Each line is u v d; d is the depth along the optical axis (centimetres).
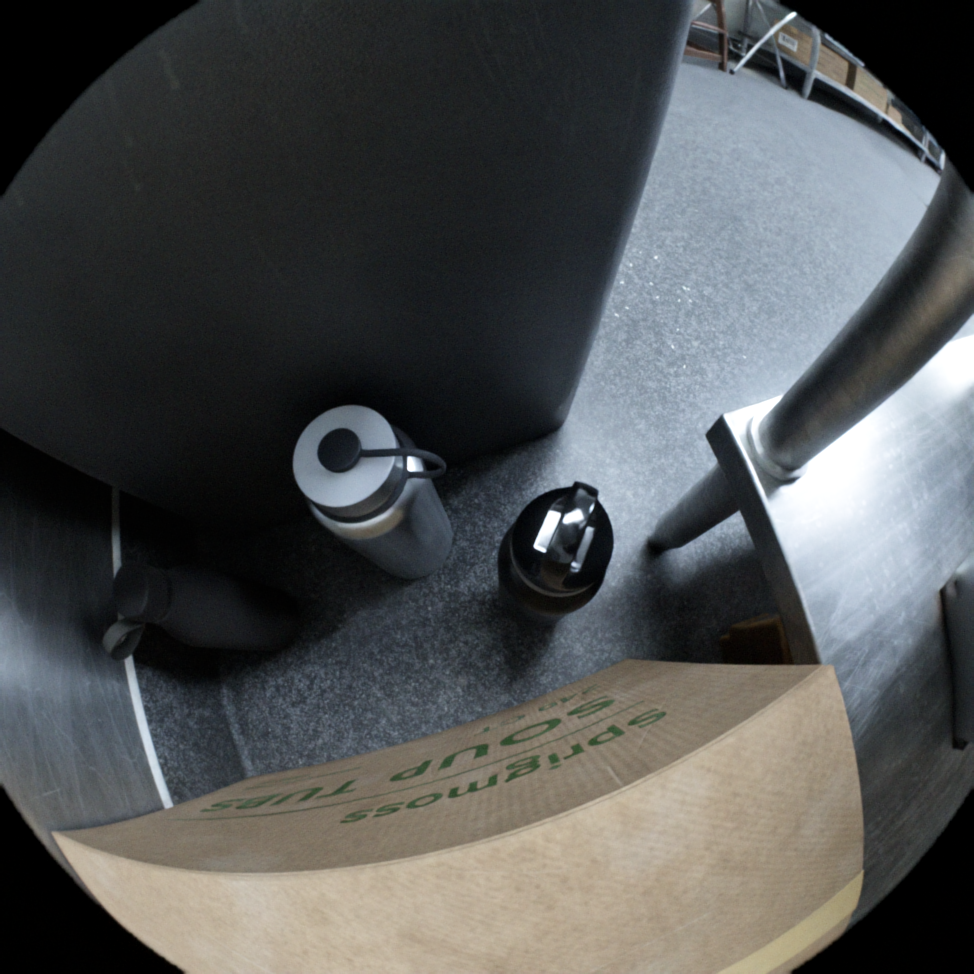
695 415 54.3
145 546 39.8
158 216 13.1
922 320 10.3
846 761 11.7
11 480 21.1
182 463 31.3
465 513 51.3
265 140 12.6
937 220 6.9
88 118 5.9
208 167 12.4
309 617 47.9
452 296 26.5
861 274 64.8
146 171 10.7
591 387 56.0
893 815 15.1
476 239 22.5
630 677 33.5
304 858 13.5
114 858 10.4
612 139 17.6
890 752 17.4
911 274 9.8
